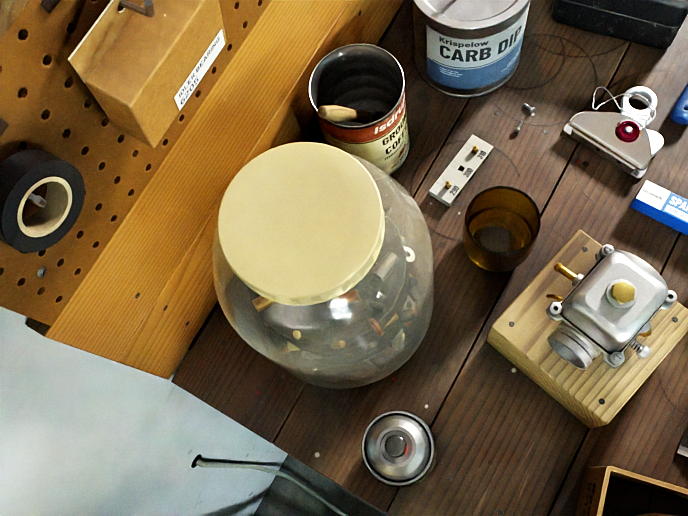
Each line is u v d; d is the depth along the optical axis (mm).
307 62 726
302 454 734
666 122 794
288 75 701
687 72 810
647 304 554
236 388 767
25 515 680
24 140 422
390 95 800
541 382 696
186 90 478
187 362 785
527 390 721
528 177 797
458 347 746
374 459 567
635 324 551
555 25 856
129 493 891
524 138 813
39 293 505
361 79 788
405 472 560
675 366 708
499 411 719
